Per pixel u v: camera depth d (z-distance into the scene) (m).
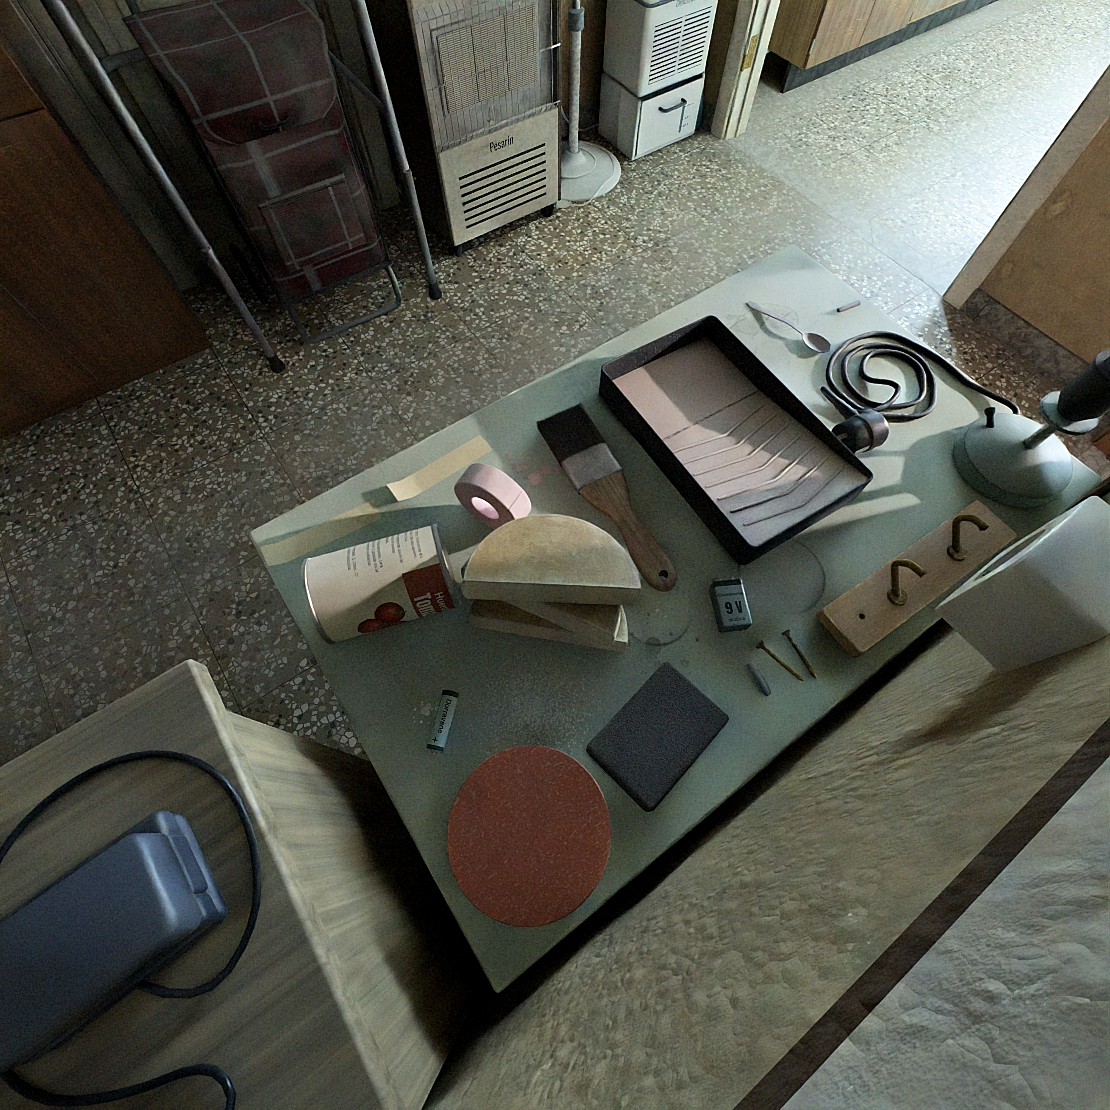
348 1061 0.242
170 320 1.492
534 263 1.826
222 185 1.256
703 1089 0.153
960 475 0.578
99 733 0.298
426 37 1.340
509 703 0.475
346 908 0.331
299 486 1.456
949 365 0.634
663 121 1.994
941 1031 0.114
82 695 1.223
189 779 0.289
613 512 0.540
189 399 1.574
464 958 0.491
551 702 0.475
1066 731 0.190
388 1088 0.243
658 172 2.039
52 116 1.106
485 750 0.458
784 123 2.180
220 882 0.269
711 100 2.086
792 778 0.427
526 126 1.611
